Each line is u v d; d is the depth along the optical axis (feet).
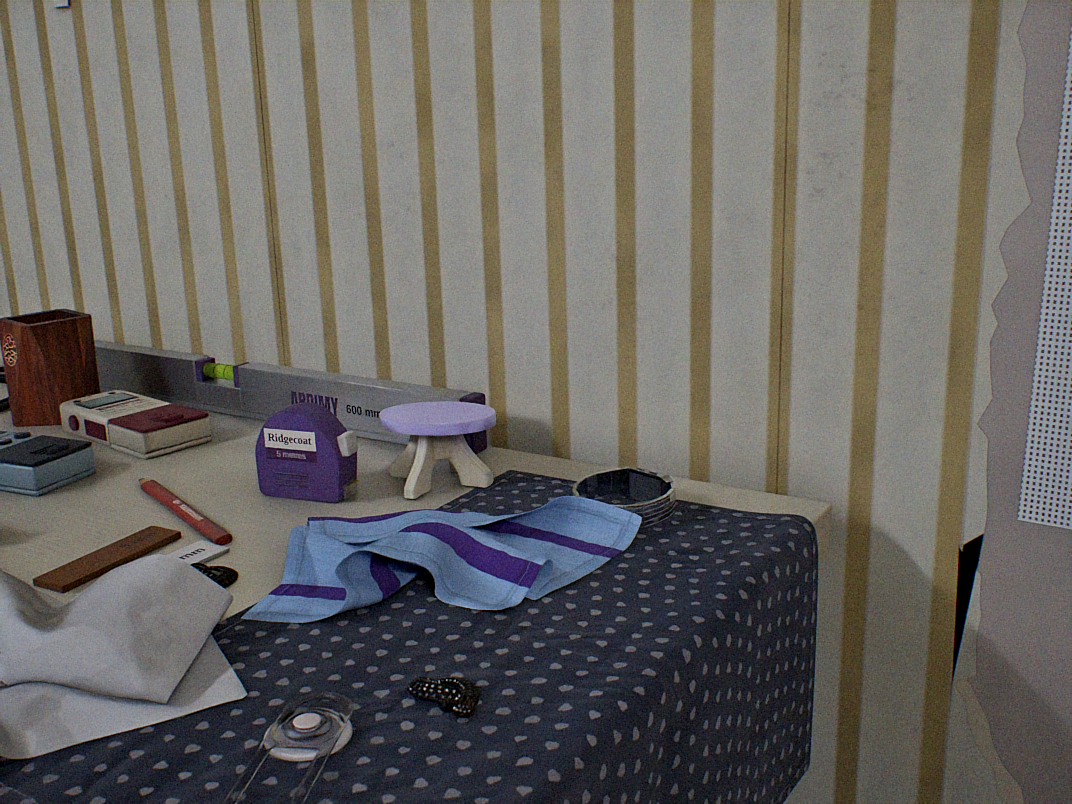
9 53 4.066
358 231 3.361
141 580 1.953
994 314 2.432
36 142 4.103
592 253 2.942
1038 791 2.632
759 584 2.217
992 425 2.491
